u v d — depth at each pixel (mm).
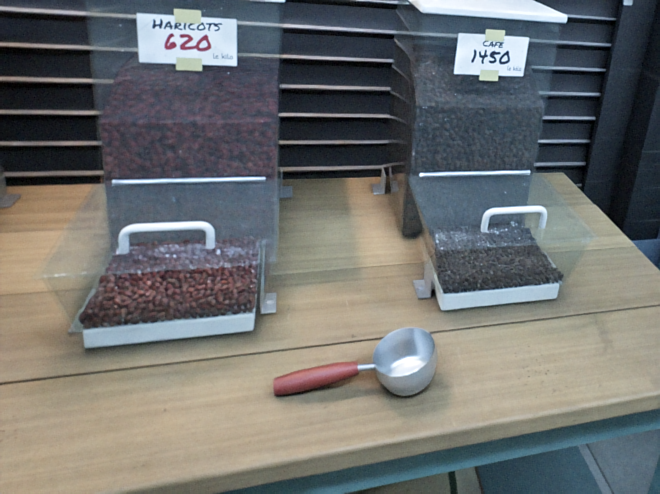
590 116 1443
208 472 538
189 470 537
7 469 517
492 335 764
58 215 897
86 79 1061
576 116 1430
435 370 693
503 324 789
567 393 685
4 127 1051
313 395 635
